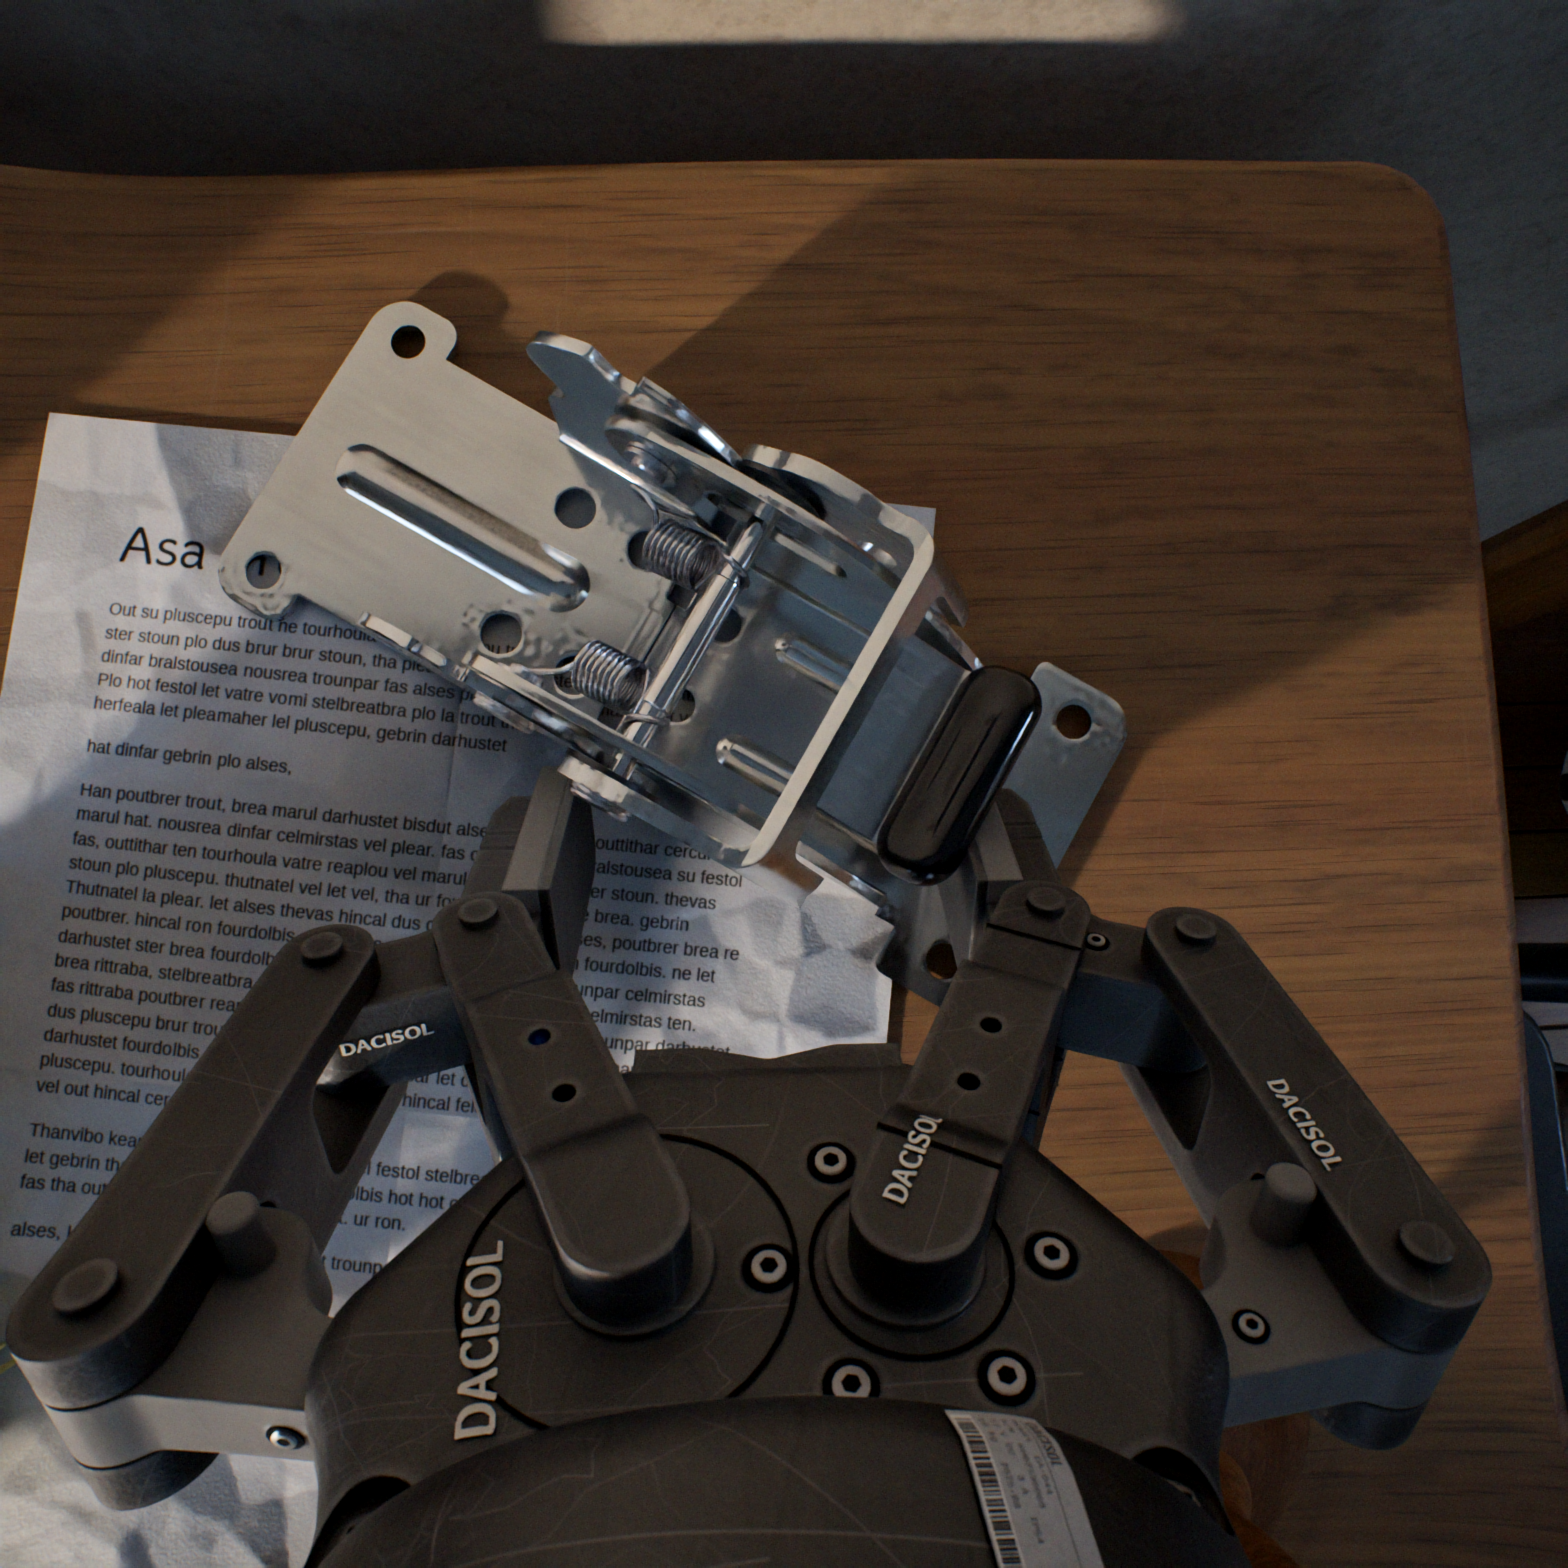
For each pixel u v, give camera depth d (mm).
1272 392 213
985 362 211
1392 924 204
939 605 176
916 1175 102
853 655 202
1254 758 206
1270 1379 102
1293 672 208
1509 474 518
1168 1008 143
